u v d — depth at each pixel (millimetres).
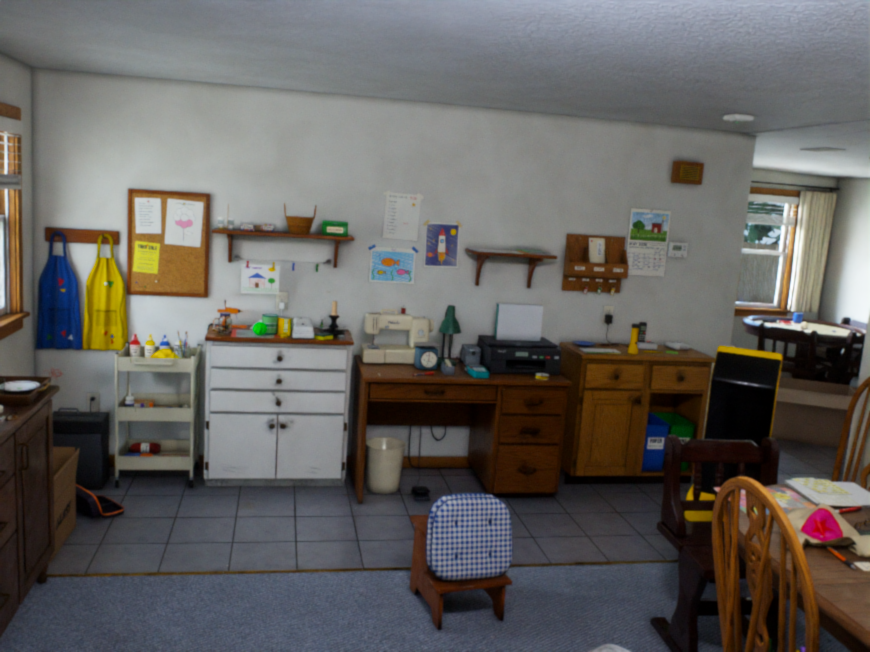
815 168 7238
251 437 4455
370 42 2948
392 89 4257
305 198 4695
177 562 3618
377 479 4607
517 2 2201
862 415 3702
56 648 2888
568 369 5006
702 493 3901
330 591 3457
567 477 4987
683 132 5070
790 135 4971
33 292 4483
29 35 3256
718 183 5176
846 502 2791
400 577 3629
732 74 3073
